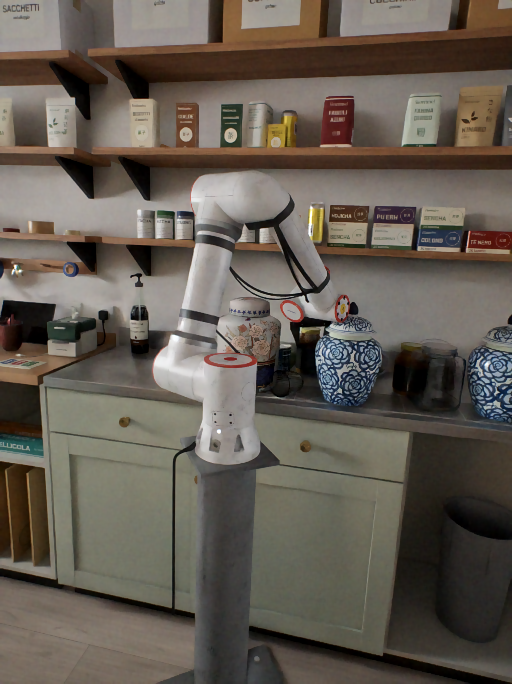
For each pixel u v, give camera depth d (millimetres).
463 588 1421
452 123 1479
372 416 1232
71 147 1529
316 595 1411
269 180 943
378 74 1487
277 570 1423
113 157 1555
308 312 1244
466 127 1341
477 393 1229
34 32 1488
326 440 1287
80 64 1527
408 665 1460
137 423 1414
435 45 1266
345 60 1388
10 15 1492
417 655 1390
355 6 1272
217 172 1677
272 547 1410
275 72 1506
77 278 1898
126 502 1496
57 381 1433
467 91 1340
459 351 1623
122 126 1720
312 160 1444
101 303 1898
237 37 1357
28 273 1944
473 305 1580
